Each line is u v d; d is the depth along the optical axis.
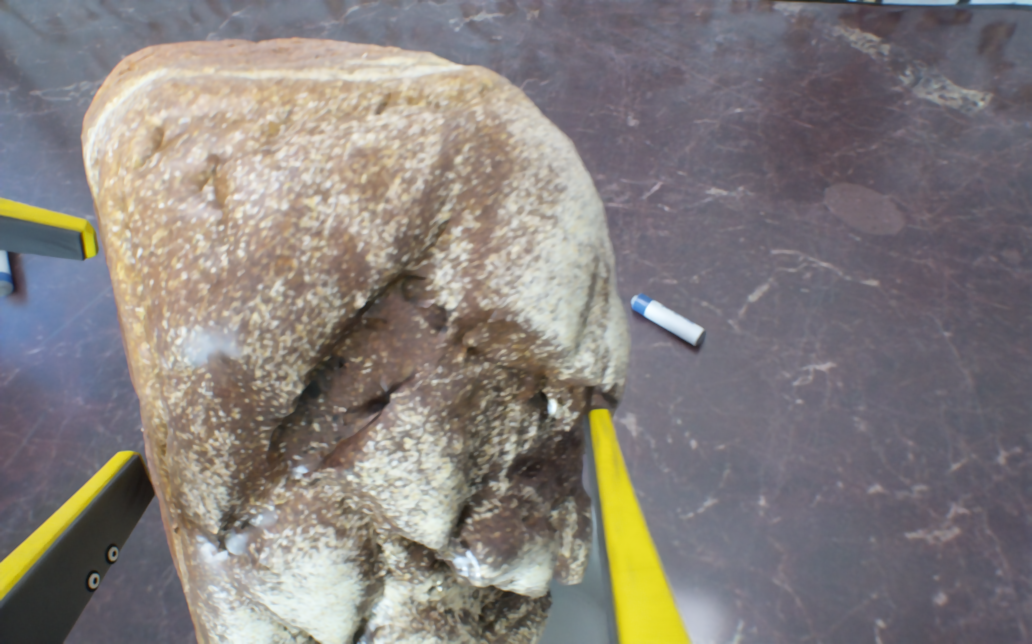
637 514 0.106
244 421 0.104
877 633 0.320
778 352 0.396
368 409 0.112
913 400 0.371
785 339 0.399
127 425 0.435
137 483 0.141
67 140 0.583
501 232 0.109
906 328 0.391
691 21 0.542
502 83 0.130
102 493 0.131
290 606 0.121
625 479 0.114
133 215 0.099
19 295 0.503
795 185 0.451
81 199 0.544
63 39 0.658
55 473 0.426
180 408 0.103
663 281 0.430
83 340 0.474
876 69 0.490
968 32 0.495
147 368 0.107
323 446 0.112
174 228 0.098
